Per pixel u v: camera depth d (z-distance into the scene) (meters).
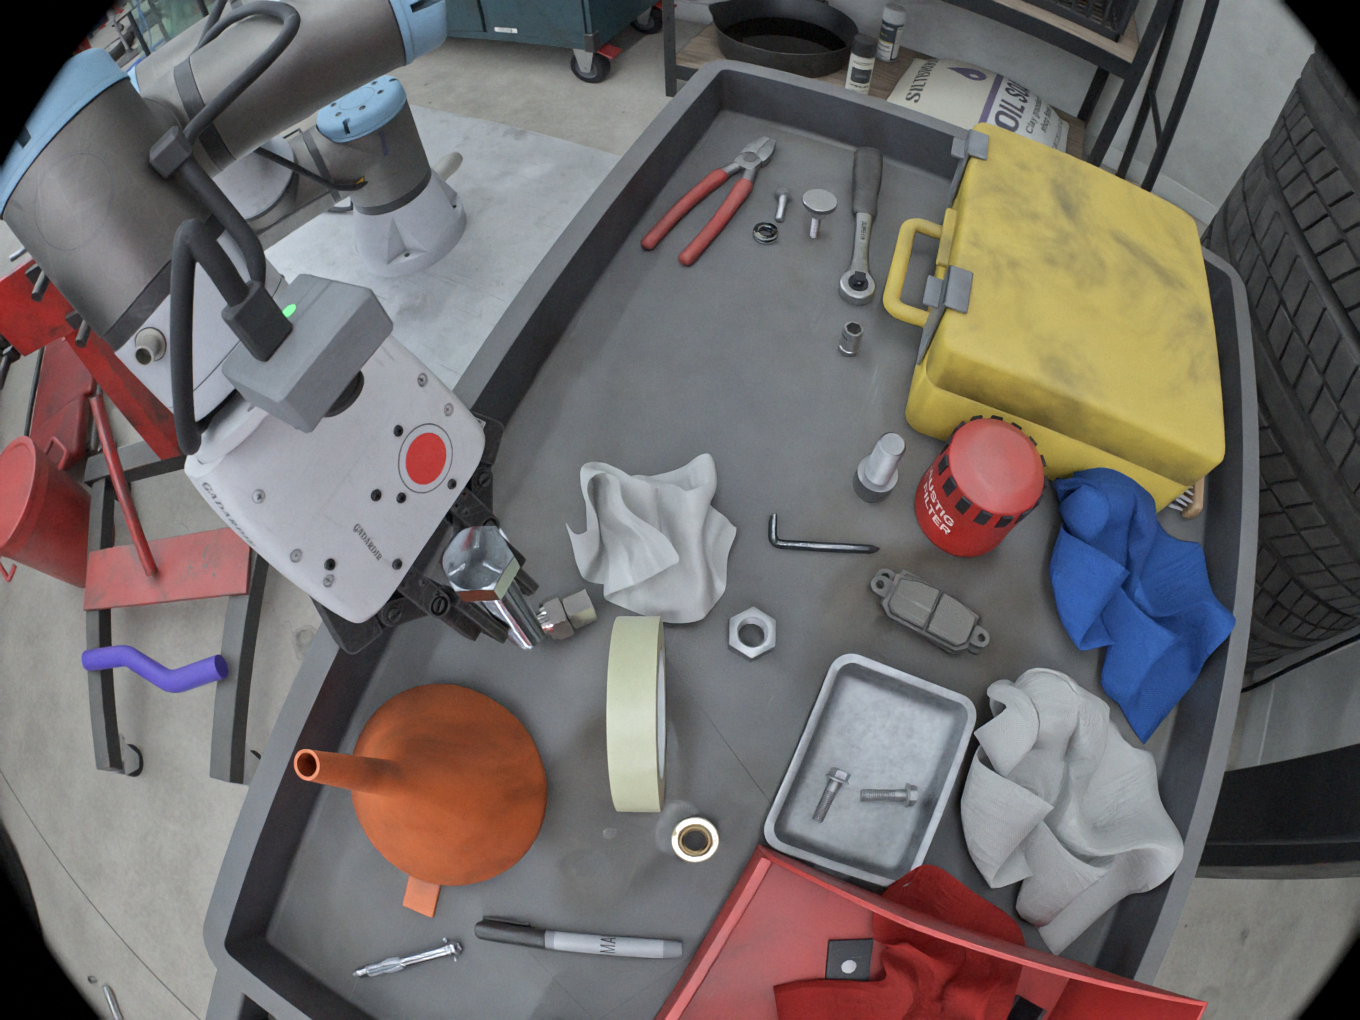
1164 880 0.360
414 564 0.480
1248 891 1.020
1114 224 0.489
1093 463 0.478
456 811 0.374
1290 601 0.709
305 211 0.544
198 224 0.114
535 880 0.421
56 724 1.143
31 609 1.251
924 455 0.533
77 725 1.149
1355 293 0.432
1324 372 0.512
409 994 0.383
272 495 0.215
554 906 0.414
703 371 0.560
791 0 1.748
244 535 0.220
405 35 0.220
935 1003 0.370
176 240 0.112
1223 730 0.387
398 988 0.384
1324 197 0.437
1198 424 0.417
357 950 0.393
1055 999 0.372
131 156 0.133
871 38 1.486
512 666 0.475
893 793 0.429
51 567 1.117
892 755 0.450
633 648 0.373
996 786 0.406
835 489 0.523
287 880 0.407
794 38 1.752
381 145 0.541
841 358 0.565
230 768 1.013
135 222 0.142
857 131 0.645
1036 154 0.518
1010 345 0.436
